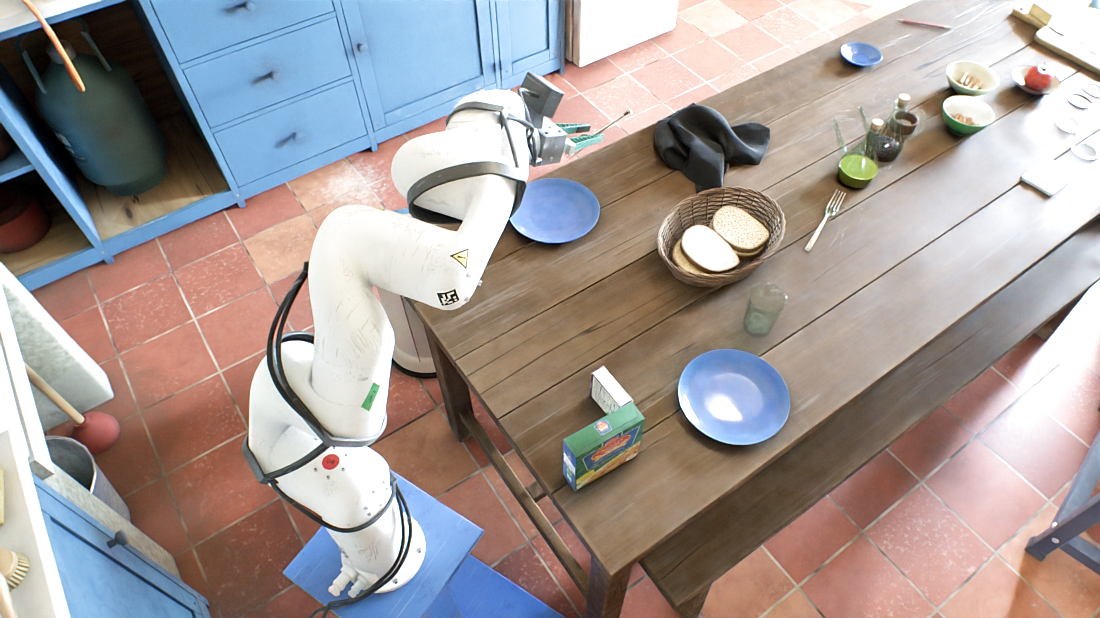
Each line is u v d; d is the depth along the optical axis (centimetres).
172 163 268.1
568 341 138.3
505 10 276.8
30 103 251.4
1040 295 185.2
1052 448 208.3
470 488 200.7
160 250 253.8
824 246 153.3
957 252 152.5
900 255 151.9
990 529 193.7
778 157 170.3
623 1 301.5
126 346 229.0
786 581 185.6
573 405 129.9
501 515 196.1
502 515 196.1
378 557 99.1
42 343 190.6
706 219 156.6
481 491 200.2
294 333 84.7
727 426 126.6
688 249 147.8
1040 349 229.4
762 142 172.2
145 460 205.2
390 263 75.6
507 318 141.6
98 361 225.5
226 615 179.8
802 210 159.8
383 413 83.7
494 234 80.4
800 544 191.4
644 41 332.3
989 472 203.8
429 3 256.3
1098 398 218.5
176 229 260.0
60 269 240.1
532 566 187.8
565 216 157.5
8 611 94.9
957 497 199.3
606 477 121.6
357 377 77.0
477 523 194.7
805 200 161.7
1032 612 180.6
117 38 254.3
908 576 186.2
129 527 166.8
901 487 201.1
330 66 249.4
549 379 133.2
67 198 225.7
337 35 243.2
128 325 234.0
